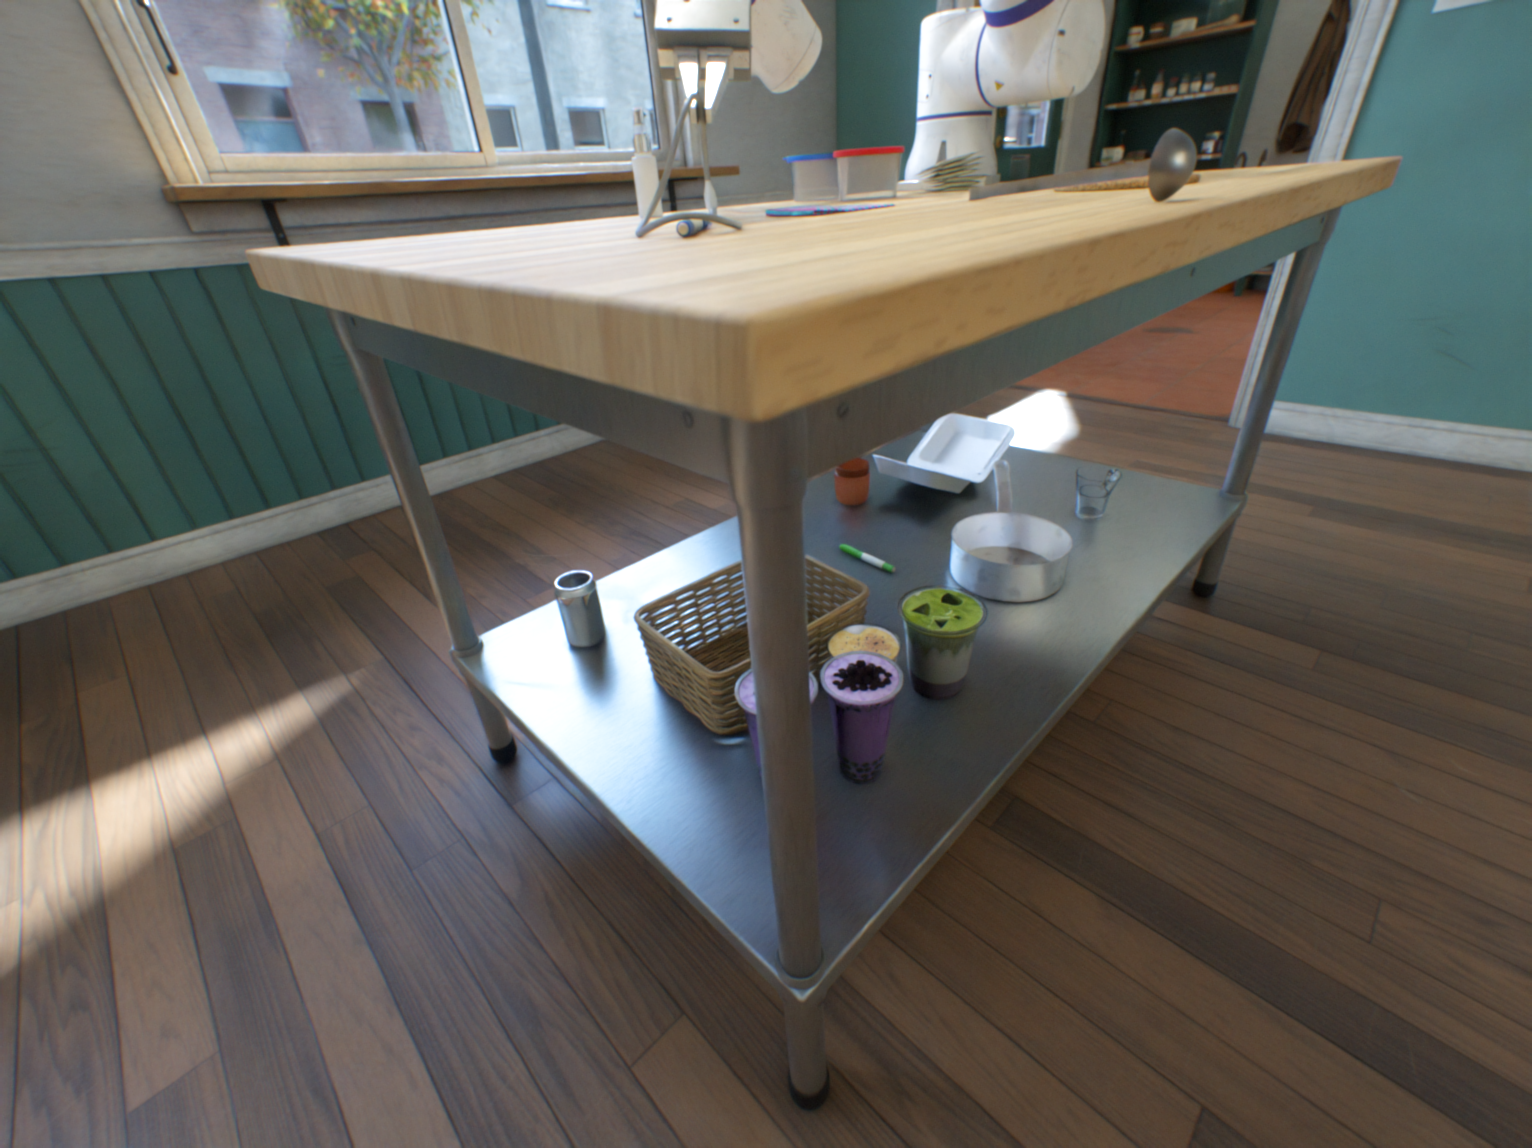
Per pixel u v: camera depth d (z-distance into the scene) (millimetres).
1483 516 1822
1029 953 888
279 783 1226
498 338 425
